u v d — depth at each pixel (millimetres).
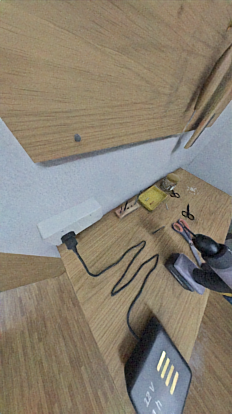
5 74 61
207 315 866
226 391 647
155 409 140
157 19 88
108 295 239
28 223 183
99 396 579
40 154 101
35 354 634
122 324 214
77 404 556
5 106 69
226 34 150
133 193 470
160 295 253
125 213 366
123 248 313
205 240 170
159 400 145
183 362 169
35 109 78
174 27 101
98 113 110
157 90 139
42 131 90
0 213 138
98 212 258
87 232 330
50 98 79
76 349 667
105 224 357
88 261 278
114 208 410
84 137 118
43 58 65
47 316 738
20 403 537
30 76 67
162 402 144
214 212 479
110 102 110
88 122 110
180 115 222
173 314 234
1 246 179
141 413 137
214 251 160
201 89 185
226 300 953
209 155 887
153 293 254
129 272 275
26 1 51
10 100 68
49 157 108
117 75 97
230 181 863
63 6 58
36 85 71
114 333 204
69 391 576
